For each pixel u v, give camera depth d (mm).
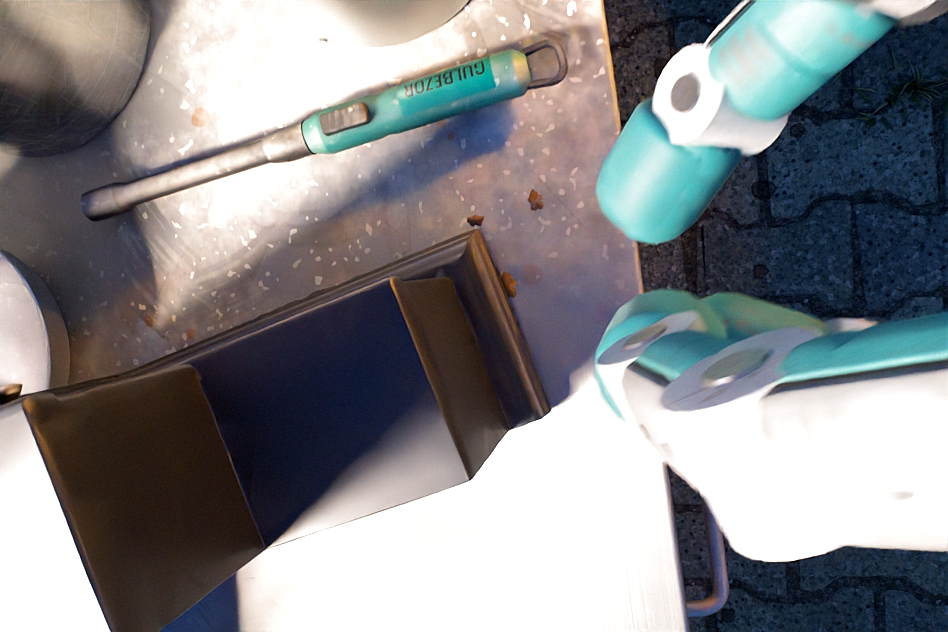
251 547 331
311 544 461
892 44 1096
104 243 479
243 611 473
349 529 455
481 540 438
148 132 468
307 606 464
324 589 461
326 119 413
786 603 1174
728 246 1160
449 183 430
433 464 320
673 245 1177
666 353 101
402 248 438
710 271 1168
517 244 424
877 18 110
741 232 1155
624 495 419
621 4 1172
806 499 71
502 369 409
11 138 443
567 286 419
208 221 463
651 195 141
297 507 335
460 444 323
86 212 458
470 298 410
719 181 140
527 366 415
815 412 68
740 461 76
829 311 1137
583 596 427
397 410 322
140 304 476
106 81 445
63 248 486
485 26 420
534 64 416
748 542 80
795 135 1131
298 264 452
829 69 118
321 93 443
